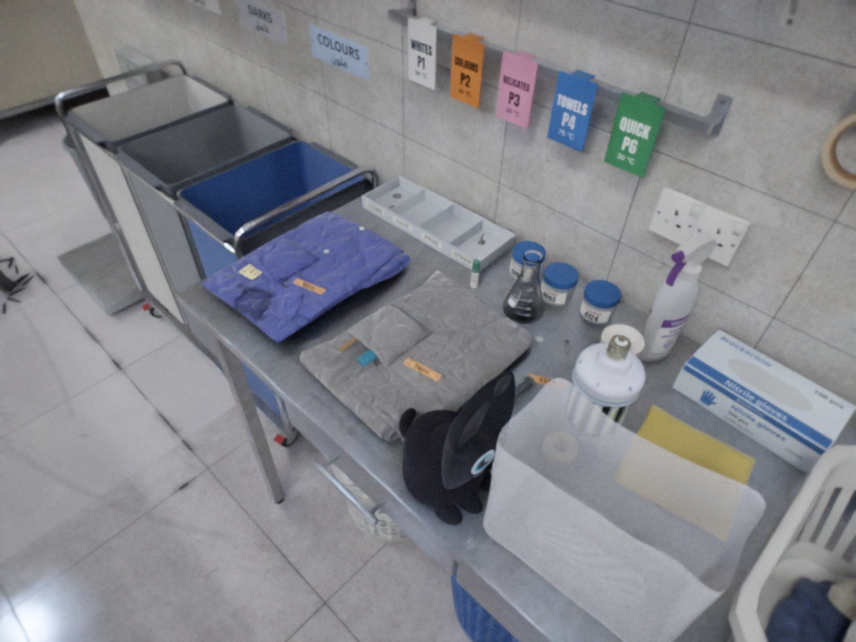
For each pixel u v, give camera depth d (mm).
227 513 1768
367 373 989
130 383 2114
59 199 2933
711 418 979
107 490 1814
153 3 1959
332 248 1230
